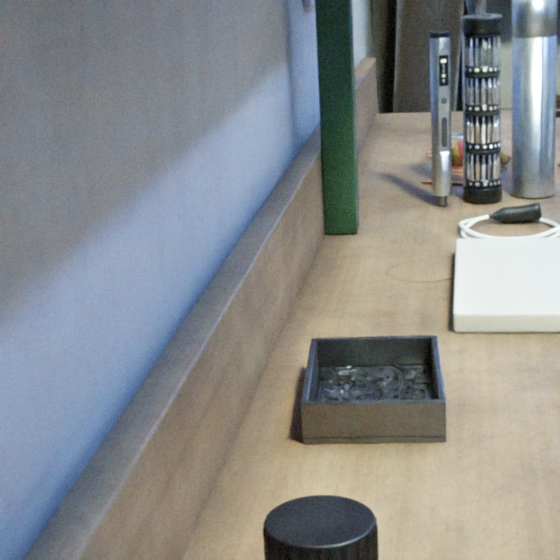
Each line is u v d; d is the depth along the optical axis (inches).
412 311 35.87
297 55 45.13
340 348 31.07
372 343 30.97
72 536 17.27
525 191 48.34
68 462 19.34
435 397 28.84
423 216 46.59
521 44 46.83
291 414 29.02
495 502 24.30
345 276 39.58
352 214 44.26
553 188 48.61
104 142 21.35
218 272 29.55
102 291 21.18
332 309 36.41
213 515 24.36
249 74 35.34
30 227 17.75
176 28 26.62
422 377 30.15
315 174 42.20
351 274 39.76
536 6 46.18
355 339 30.97
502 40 101.93
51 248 18.63
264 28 37.96
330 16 42.32
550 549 22.45
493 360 31.75
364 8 73.67
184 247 27.23
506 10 101.18
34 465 17.85
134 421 21.09
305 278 39.58
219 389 26.01
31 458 17.73
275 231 33.55
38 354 18.04
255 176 36.21
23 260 17.46
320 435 27.26
